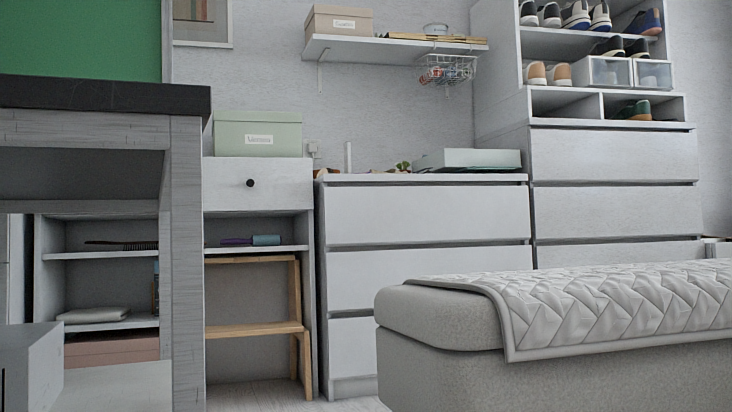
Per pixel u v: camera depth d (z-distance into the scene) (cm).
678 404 96.5
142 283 227.2
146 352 195.0
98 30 167.5
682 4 315.0
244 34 248.8
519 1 264.9
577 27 247.4
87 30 166.5
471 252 215.4
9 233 171.7
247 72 247.8
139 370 149.1
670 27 311.5
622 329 92.0
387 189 208.5
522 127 231.6
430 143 268.2
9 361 94.6
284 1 254.7
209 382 231.0
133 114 62.3
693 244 243.3
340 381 203.4
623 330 92.1
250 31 249.6
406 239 208.9
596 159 233.6
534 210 224.2
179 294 62.5
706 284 99.5
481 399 87.2
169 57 170.8
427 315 93.5
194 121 64.5
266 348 238.0
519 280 96.9
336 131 256.4
